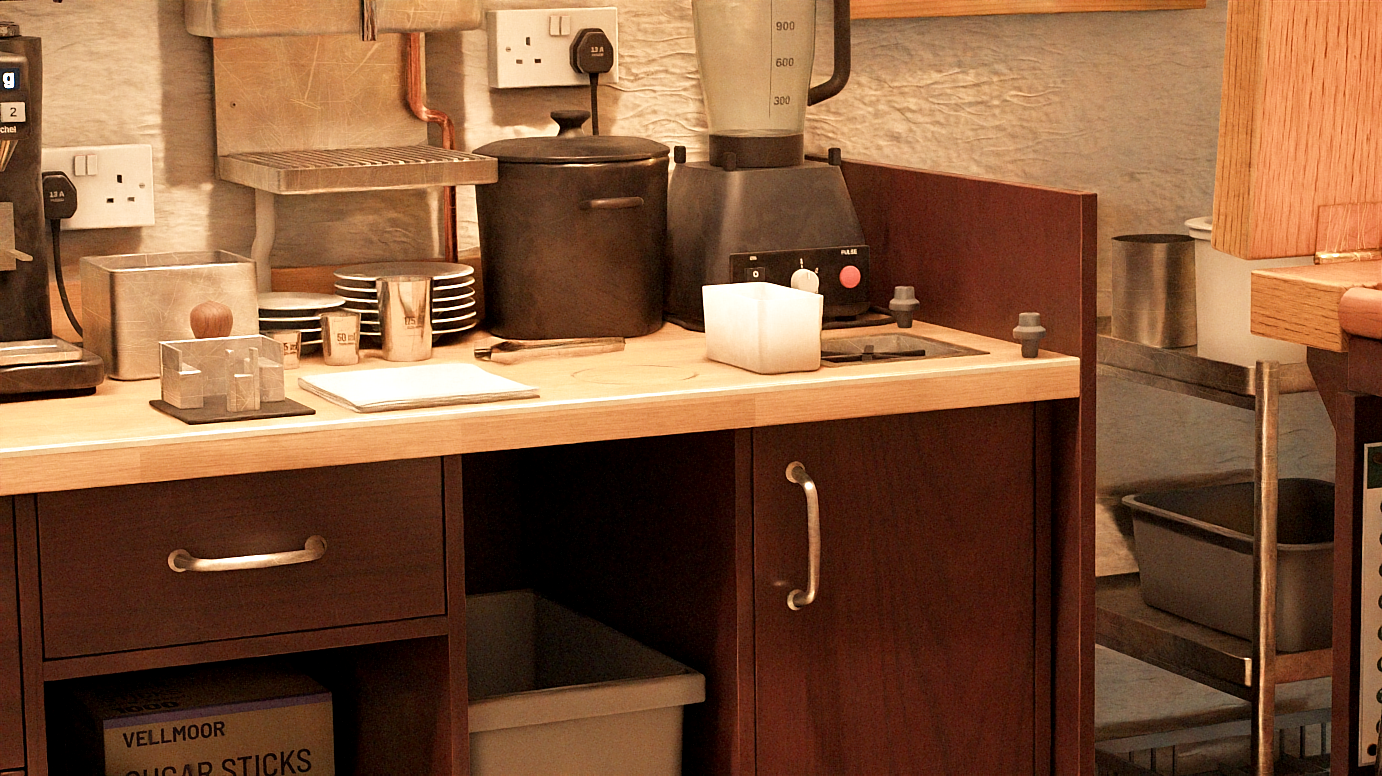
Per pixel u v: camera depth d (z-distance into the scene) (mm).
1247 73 2043
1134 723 3968
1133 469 3918
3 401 2944
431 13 3310
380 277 3190
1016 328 3127
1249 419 3982
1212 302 3511
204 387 2919
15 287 3030
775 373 3045
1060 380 3118
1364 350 1962
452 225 3445
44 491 2695
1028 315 3119
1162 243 3652
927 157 3734
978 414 3133
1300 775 3869
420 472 2886
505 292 3308
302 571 2850
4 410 2890
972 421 3131
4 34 3013
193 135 3350
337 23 3267
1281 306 2029
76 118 3294
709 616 3106
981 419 3136
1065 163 3820
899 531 3112
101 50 3296
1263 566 3384
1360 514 1976
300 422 2797
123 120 3315
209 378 2920
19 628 2751
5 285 3022
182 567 2786
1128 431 3907
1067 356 3136
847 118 3679
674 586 3178
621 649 3256
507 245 3293
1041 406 3164
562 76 3481
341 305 3298
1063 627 3195
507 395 2908
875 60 3685
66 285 3288
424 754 3008
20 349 3024
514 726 3014
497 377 2991
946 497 3130
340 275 3270
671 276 3443
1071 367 3122
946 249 3355
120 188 3285
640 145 3304
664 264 3459
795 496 3057
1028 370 3101
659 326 3362
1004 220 3240
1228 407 3967
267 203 3327
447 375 3005
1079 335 3123
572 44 3473
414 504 2888
